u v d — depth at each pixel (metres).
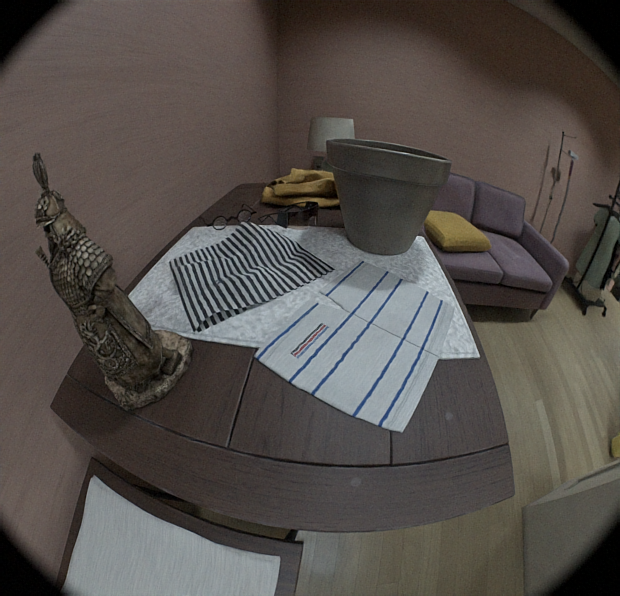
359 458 0.195
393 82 1.115
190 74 0.423
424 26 0.691
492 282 1.102
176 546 0.159
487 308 1.429
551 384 0.855
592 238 1.105
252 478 0.178
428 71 0.978
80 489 0.180
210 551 0.167
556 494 0.292
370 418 0.225
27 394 0.144
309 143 1.222
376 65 1.043
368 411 0.231
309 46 0.993
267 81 1.042
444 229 1.114
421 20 0.656
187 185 0.612
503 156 1.245
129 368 0.194
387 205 0.368
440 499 0.144
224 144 0.780
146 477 0.156
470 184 1.289
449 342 0.296
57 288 0.124
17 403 0.119
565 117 0.682
